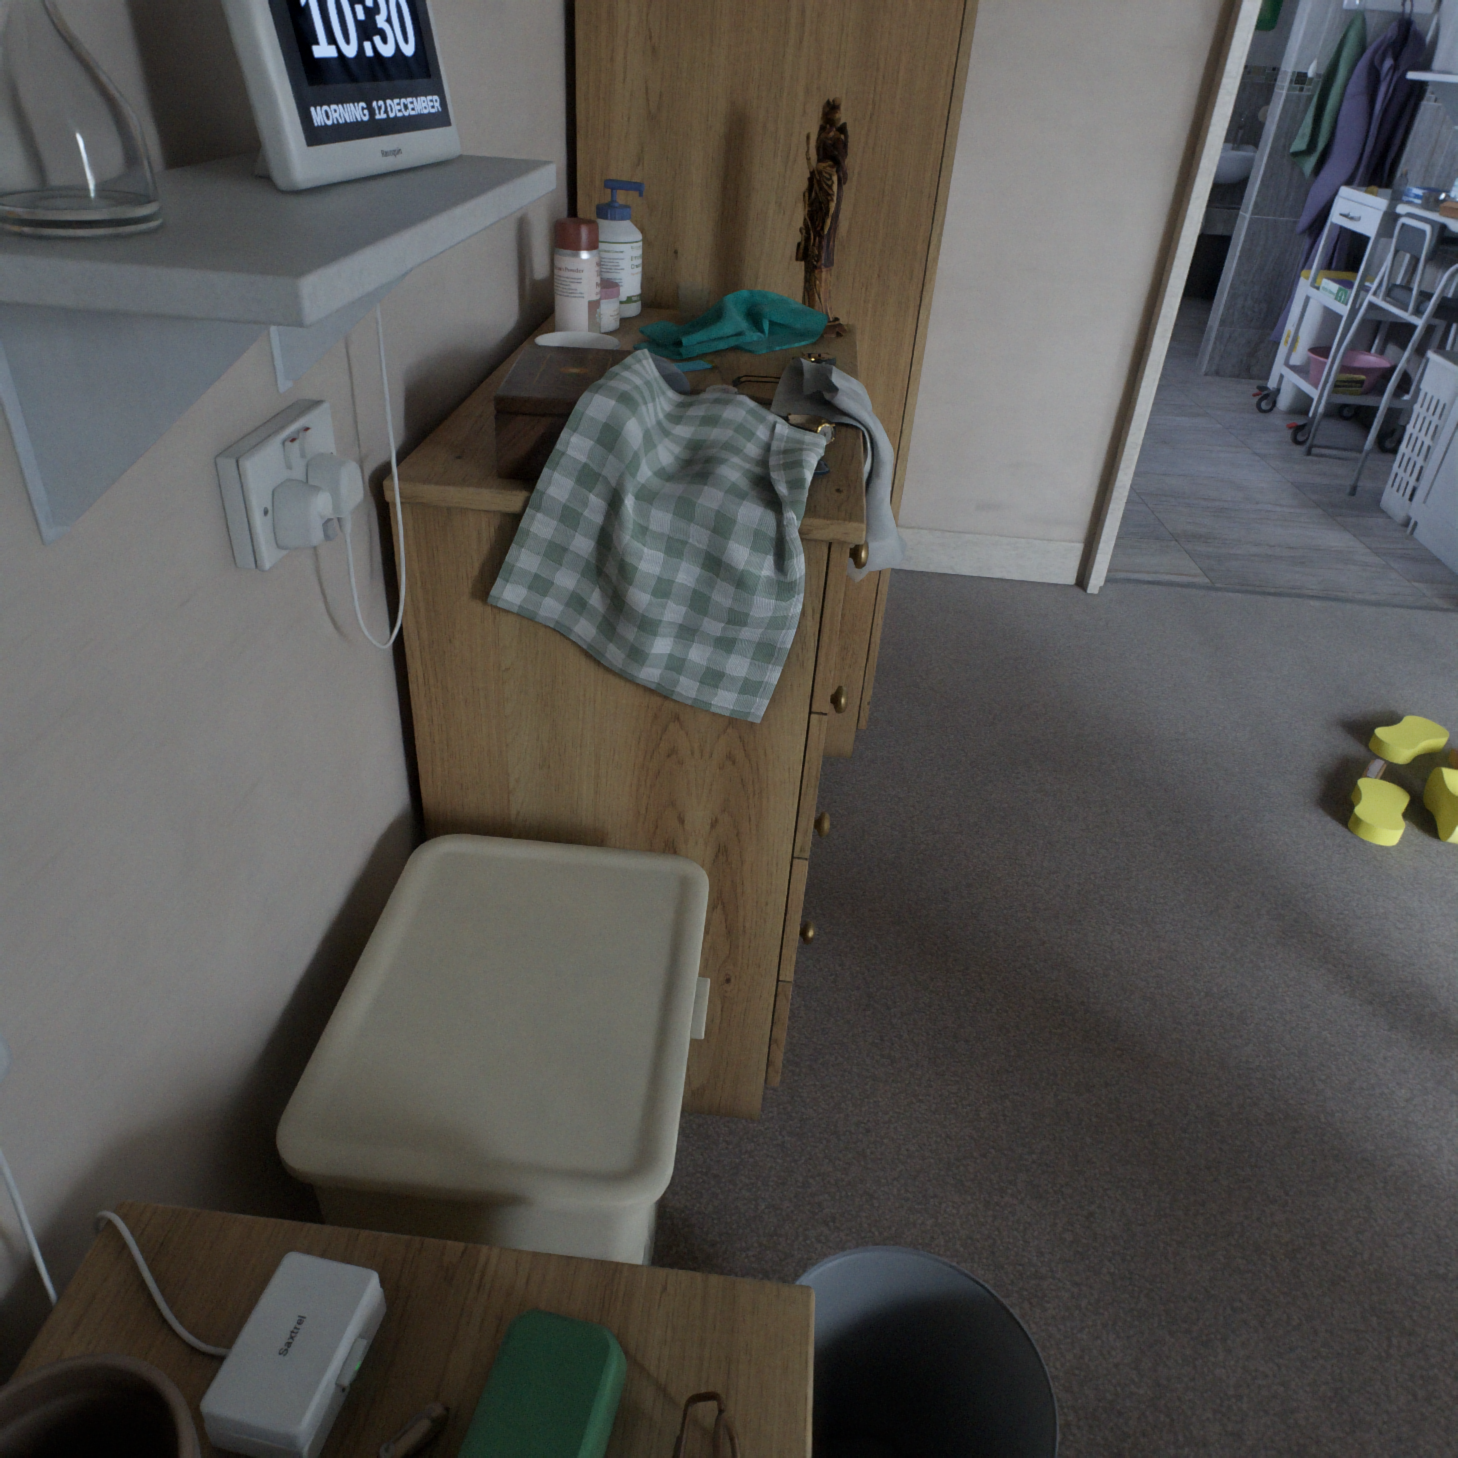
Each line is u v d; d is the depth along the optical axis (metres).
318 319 0.452
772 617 1.034
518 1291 0.625
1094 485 2.841
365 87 0.654
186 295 0.442
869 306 1.745
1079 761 2.247
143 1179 0.761
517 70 1.386
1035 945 1.782
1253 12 2.231
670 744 1.155
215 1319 0.602
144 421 0.559
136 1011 0.731
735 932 1.289
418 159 0.716
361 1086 0.877
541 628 1.096
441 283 1.183
